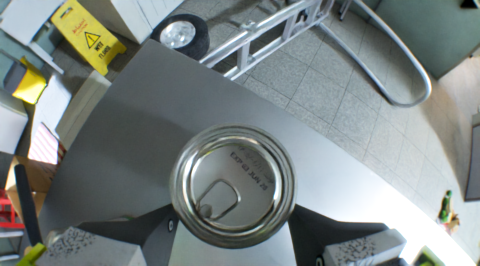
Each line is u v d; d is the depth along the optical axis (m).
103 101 0.253
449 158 0.872
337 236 0.062
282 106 1.121
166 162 0.221
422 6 0.732
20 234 0.924
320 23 1.204
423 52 1.027
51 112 1.277
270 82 1.170
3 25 0.581
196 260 0.187
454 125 0.935
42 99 1.338
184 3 1.448
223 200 0.105
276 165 0.108
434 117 0.990
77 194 0.217
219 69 1.222
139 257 0.057
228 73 1.069
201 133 0.113
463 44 0.575
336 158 0.206
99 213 0.208
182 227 0.199
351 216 0.185
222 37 1.297
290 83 1.158
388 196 0.184
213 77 0.247
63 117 0.710
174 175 0.108
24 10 0.690
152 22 1.317
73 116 0.703
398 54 1.173
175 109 0.239
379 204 0.183
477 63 1.072
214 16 1.367
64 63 1.422
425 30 0.862
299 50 1.223
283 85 1.158
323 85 1.139
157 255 0.073
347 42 1.225
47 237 0.098
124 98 0.251
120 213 0.207
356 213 0.185
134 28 1.205
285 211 0.100
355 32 1.251
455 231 0.628
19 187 0.187
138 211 0.207
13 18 0.636
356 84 1.124
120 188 0.216
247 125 0.112
